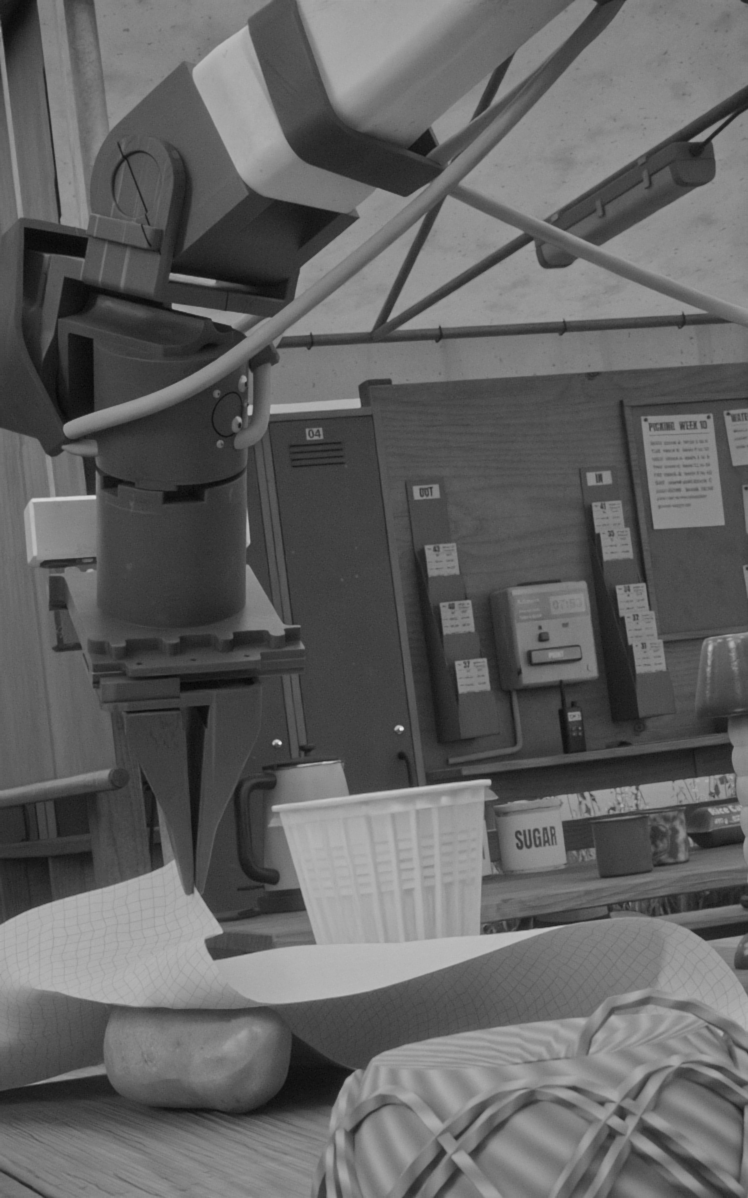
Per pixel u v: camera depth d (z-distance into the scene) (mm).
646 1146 331
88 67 2858
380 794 1073
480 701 5777
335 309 5982
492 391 6052
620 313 6348
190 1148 801
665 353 6431
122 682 860
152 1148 812
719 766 6158
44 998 898
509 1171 331
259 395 874
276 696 5393
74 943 907
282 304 886
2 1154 844
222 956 5288
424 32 779
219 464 863
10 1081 990
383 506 5531
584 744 5844
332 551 5475
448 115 5346
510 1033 387
